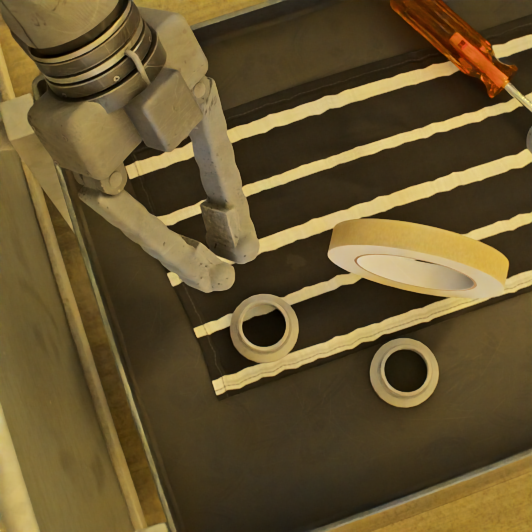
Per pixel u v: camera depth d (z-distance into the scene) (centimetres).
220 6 180.5
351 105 85.3
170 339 80.8
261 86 85.8
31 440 104.0
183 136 64.9
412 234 71.0
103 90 63.1
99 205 66.2
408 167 84.1
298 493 78.2
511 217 83.2
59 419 124.2
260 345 80.7
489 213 83.3
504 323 81.3
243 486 78.3
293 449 79.0
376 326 81.1
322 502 78.0
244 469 78.6
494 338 81.0
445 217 83.2
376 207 83.3
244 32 86.8
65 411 130.4
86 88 62.6
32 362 119.5
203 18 180.0
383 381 78.7
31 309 131.2
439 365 80.5
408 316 81.3
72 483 117.9
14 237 136.6
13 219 140.7
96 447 145.7
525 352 80.8
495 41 86.7
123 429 163.6
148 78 63.5
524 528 160.3
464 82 85.8
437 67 86.1
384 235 71.5
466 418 79.6
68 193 80.7
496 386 80.2
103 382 165.3
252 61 86.3
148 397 79.8
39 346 127.8
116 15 62.0
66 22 59.7
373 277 80.3
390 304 81.5
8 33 179.1
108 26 61.6
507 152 84.5
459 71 86.1
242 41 86.7
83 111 62.5
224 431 79.2
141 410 79.4
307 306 81.4
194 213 83.1
